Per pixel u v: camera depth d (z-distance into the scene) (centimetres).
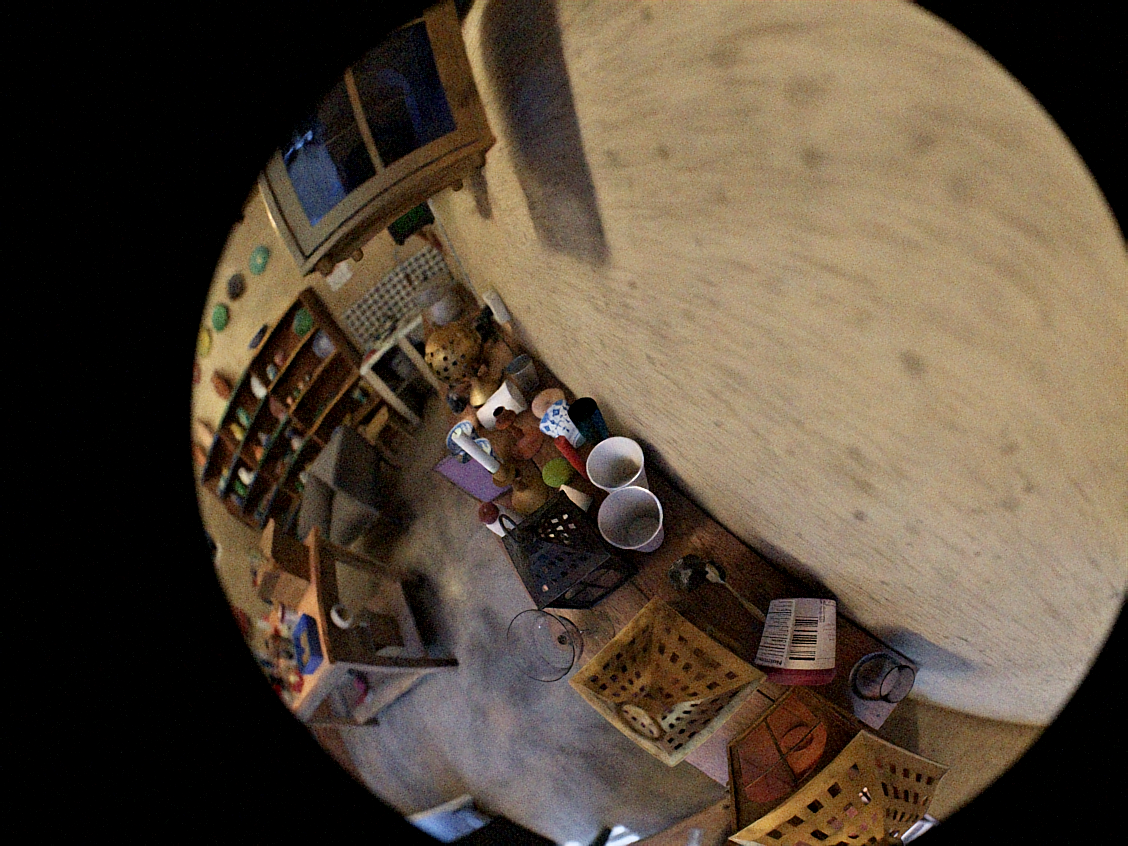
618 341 27.2
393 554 130.4
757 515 31.3
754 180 8.1
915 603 16.9
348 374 155.7
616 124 9.1
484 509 39.1
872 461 13.2
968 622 11.7
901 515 13.5
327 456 107.9
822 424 14.7
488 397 69.8
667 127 8.1
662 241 13.9
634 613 37.8
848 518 18.1
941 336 6.9
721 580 39.0
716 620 35.9
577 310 29.5
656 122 8.1
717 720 15.2
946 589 12.8
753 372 16.3
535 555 26.0
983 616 10.0
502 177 19.7
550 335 46.3
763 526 32.3
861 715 21.3
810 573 31.4
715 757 21.5
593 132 10.2
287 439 104.6
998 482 7.1
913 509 12.4
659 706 12.7
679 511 47.5
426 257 172.1
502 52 5.8
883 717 19.6
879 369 9.9
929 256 5.6
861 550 19.2
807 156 6.1
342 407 159.9
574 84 7.6
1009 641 7.5
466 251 62.8
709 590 38.9
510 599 116.5
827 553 24.2
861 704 22.6
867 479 14.3
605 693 15.4
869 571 20.1
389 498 160.6
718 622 35.7
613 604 38.9
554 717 77.7
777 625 28.2
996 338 5.1
